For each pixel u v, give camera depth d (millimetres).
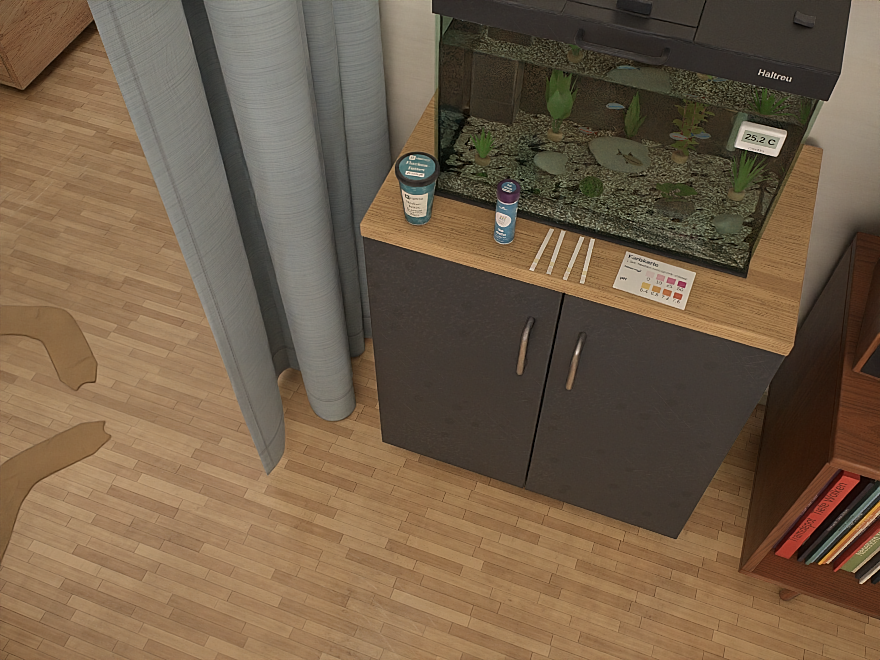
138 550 1731
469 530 1760
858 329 1295
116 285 2128
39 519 1769
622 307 1190
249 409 1630
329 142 1463
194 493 1804
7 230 2233
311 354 1684
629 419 1406
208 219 1254
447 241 1233
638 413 1384
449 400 1563
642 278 1193
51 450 1856
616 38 979
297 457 1855
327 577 1701
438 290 1316
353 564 1717
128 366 1989
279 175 1298
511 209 1172
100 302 2097
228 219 1309
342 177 1538
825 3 991
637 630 1644
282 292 1558
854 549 1446
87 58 2649
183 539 1745
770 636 1639
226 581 1695
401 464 1847
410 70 1561
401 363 1521
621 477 1561
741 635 1640
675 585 1696
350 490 1811
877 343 1184
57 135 2445
